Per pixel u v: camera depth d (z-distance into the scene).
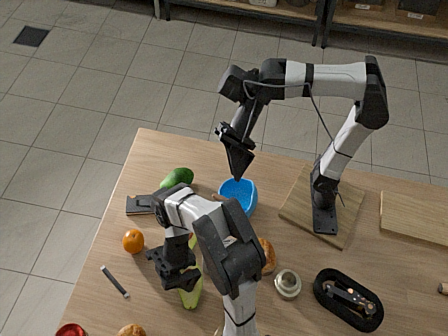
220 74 2.985
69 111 2.708
